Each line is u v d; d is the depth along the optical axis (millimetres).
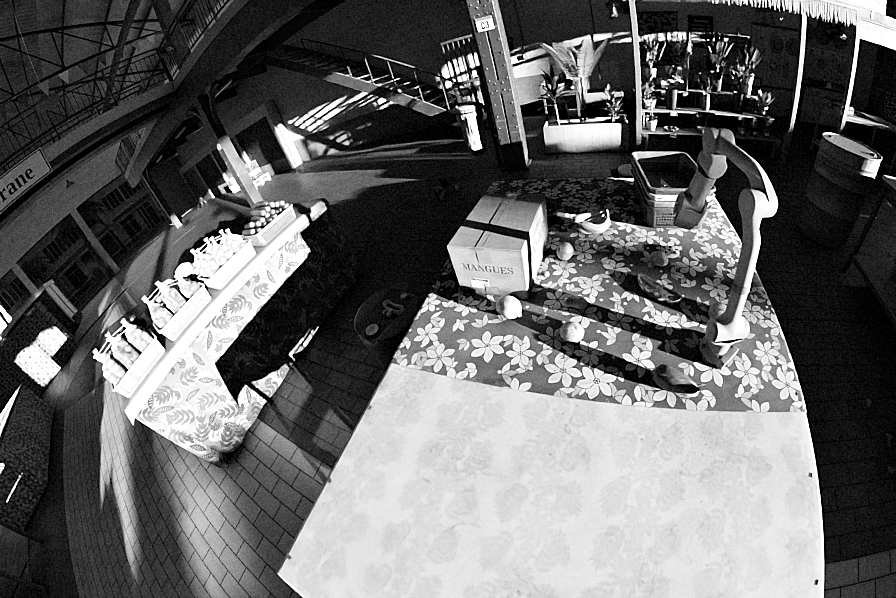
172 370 1296
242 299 1773
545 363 832
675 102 3137
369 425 819
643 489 497
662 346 744
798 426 412
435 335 1029
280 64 5978
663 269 955
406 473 684
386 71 6619
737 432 490
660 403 630
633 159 1250
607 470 560
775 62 3093
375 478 687
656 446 558
